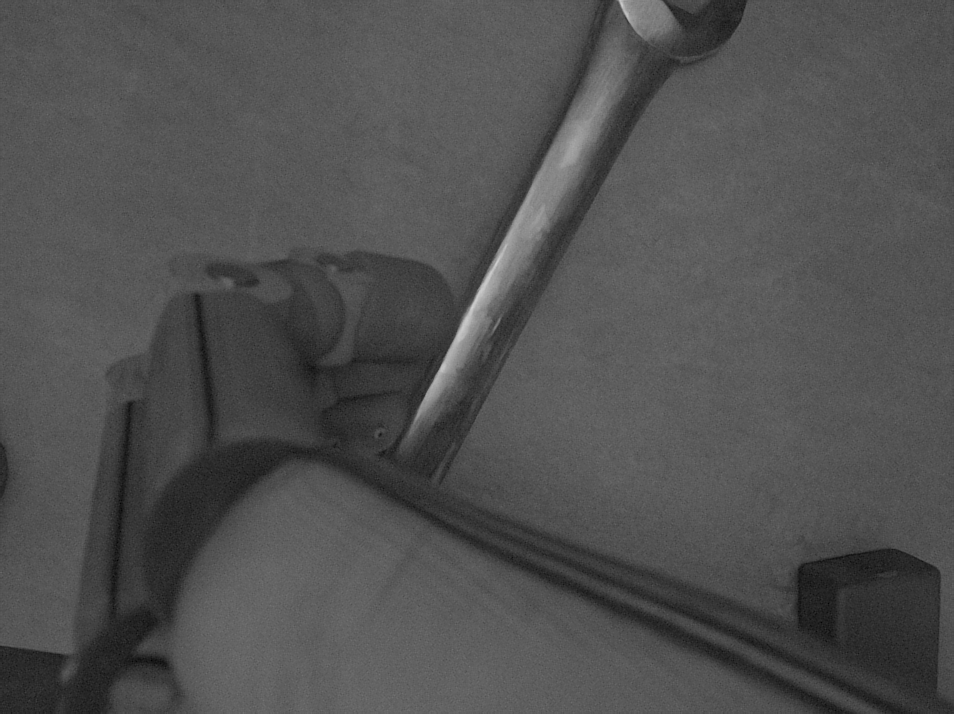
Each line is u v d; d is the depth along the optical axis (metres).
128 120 0.162
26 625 0.169
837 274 0.214
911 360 0.225
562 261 0.192
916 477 0.230
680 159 0.197
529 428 0.195
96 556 0.065
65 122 0.159
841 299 0.215
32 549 0.168
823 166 0.208
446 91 0.179
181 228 0.167
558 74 0.186
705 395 0.208
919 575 0.212
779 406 0.214
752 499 0.216
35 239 0.160
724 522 0.214
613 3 0.181
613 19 0.181
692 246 0.201
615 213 0.194
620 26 0.181
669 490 0.208
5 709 1.009
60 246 0.162
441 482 0.183
